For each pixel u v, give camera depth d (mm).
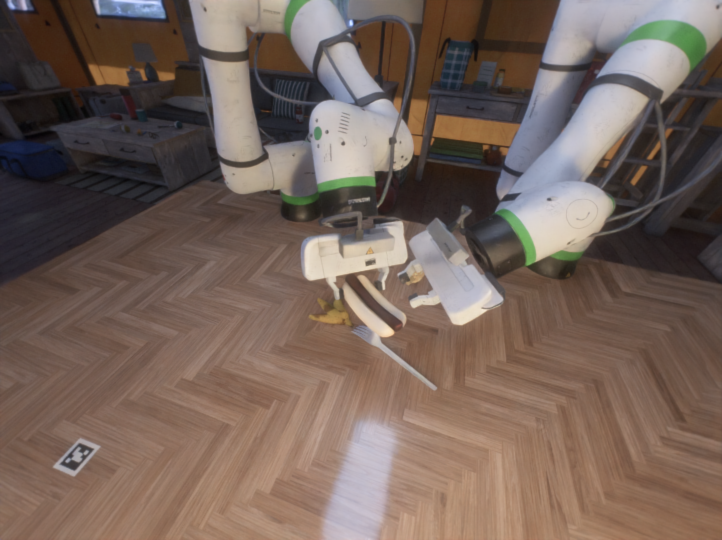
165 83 3551
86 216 2284
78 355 591
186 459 461
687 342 694
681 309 780
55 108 3949
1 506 407
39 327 639
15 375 553
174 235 932
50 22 3805
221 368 584
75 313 673
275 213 1070
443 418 529
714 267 2088
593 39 596
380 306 512
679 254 2272
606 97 508
